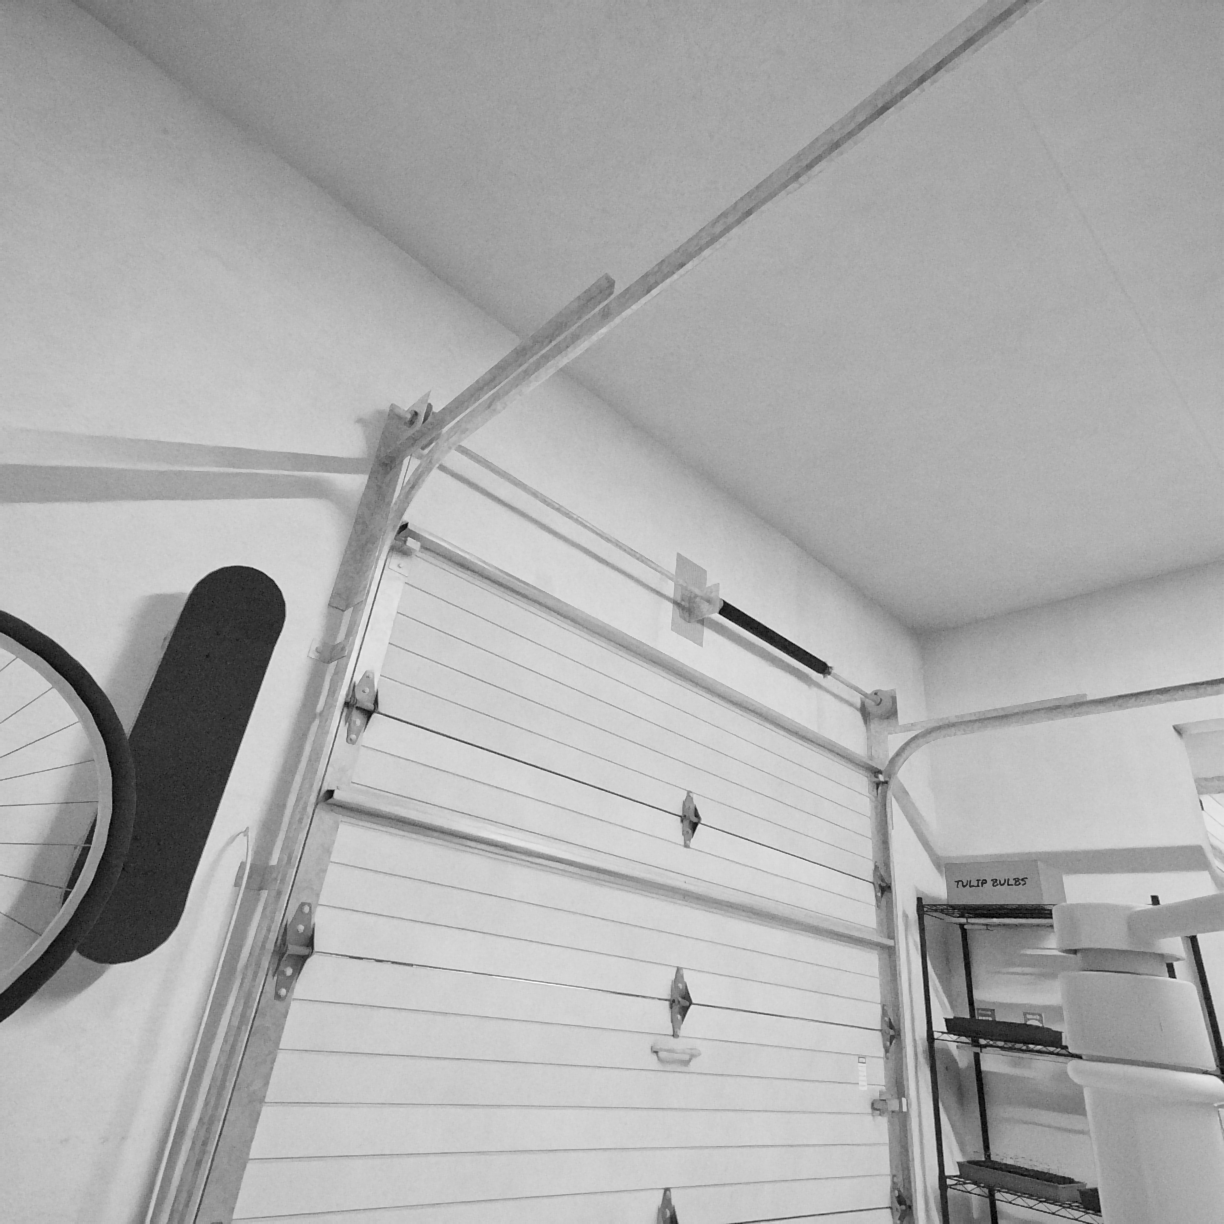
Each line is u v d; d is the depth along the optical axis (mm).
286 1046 1535
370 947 1699
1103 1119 203
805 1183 2431
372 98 2010
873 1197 2637
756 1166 2308
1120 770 3351
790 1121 2460
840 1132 2611
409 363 2305
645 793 2412
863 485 3191
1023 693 3776
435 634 2036
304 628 1854
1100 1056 209
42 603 1506
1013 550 3490
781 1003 2584
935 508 3277
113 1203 1344
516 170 2139
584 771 2263
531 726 2173
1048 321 2393
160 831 1456
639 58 1858
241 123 2109
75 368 1664
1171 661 3375
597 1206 1911
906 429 2874
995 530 3371
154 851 1441
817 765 3132
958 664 4079
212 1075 1447
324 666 1863
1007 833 3579
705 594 2840
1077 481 3033
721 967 2434
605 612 2598
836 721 3444
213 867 1584
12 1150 1277
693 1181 2133
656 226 2244
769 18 1758
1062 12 1696
